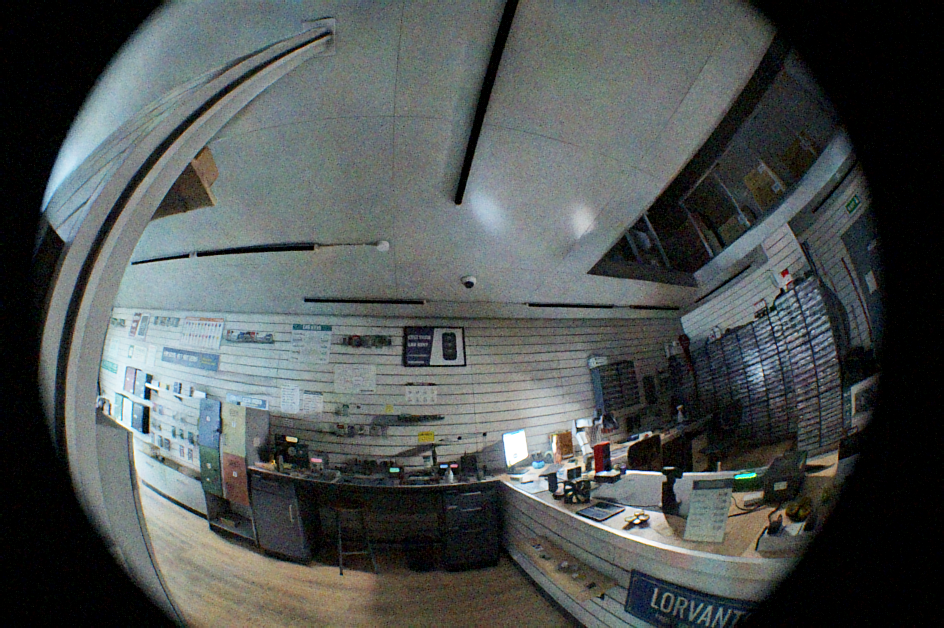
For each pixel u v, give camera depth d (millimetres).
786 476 201
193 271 1580
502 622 688
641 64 557
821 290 739
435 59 656
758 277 1984
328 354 2462
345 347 2531
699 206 2950
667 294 2630
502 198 1360
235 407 1650
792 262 1095
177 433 1617
